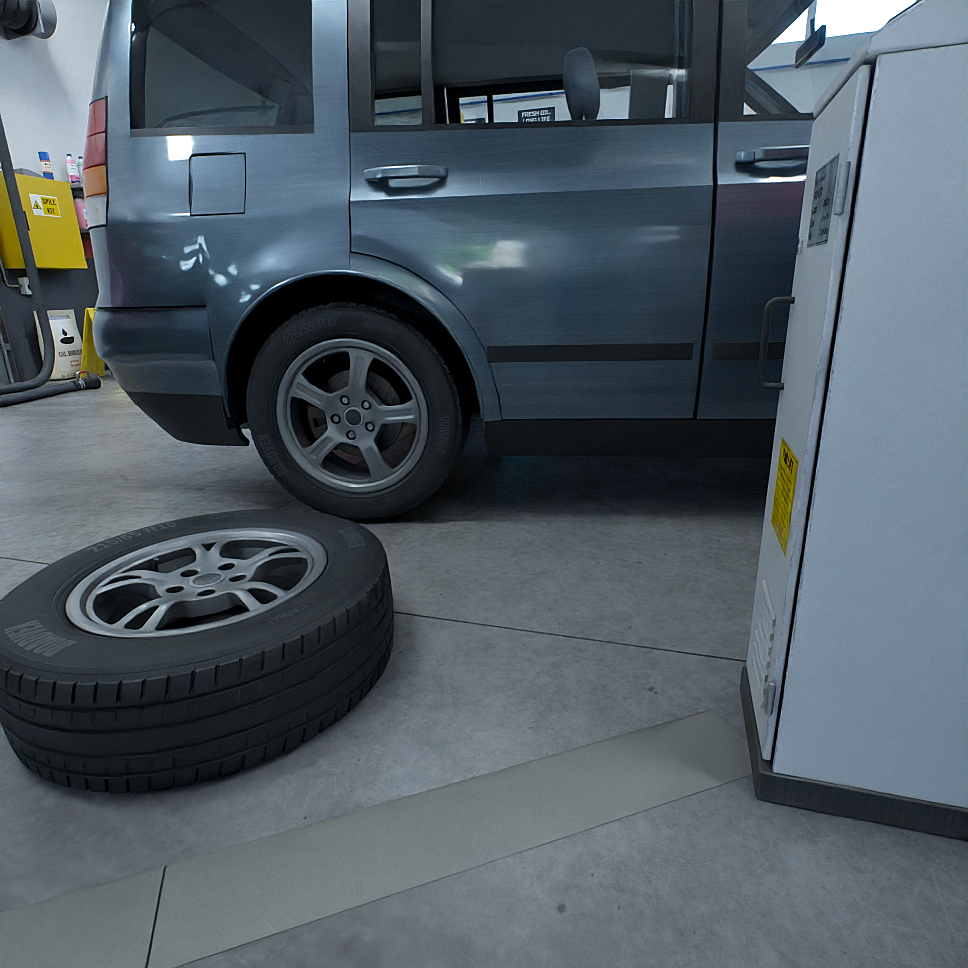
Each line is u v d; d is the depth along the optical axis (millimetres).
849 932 674
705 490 2115
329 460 1914
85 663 838
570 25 2328
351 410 1799
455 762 930
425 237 1586
